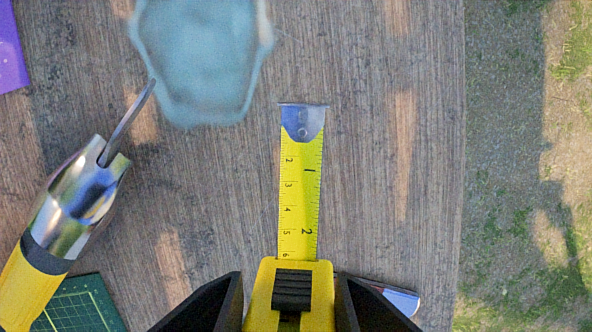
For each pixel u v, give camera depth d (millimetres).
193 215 279
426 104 268
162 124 257
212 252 289
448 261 310
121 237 280
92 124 252
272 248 292
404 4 245
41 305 252
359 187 283
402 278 311
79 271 286
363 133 271
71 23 230
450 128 275
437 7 247
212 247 288
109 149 190
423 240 302
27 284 233
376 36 251
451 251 307
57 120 249
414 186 286
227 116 259
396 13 247
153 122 256
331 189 281
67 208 213
